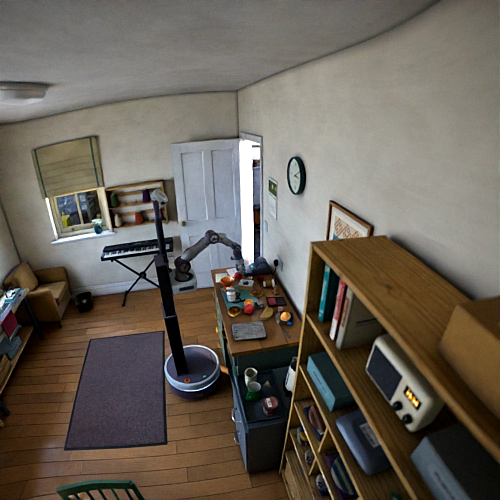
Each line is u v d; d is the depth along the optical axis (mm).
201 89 2790
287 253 2304
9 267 3295
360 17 687
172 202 3699
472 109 584
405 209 928
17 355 2744
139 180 3467
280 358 2000
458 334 457
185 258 2109
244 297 2404
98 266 3922
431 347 532
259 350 1905
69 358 3015
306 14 677
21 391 2548
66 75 1155
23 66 933
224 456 2089
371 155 1059
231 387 2704
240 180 3514
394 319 620
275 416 1648
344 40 902
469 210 654
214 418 2408
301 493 1455
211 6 616
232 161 3391
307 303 1102
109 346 3197
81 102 2295
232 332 2044
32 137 2865
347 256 891
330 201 1442
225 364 2815
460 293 688
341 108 1184
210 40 928
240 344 1938
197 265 4026
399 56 762
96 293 4101
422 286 728
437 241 798
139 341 3274
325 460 1119
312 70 1347
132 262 4001
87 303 3736
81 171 3214
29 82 1167
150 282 3912
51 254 3673
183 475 1942
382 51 826
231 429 2308
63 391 2604
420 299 678
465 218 672
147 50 975
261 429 1620
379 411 721
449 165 690
